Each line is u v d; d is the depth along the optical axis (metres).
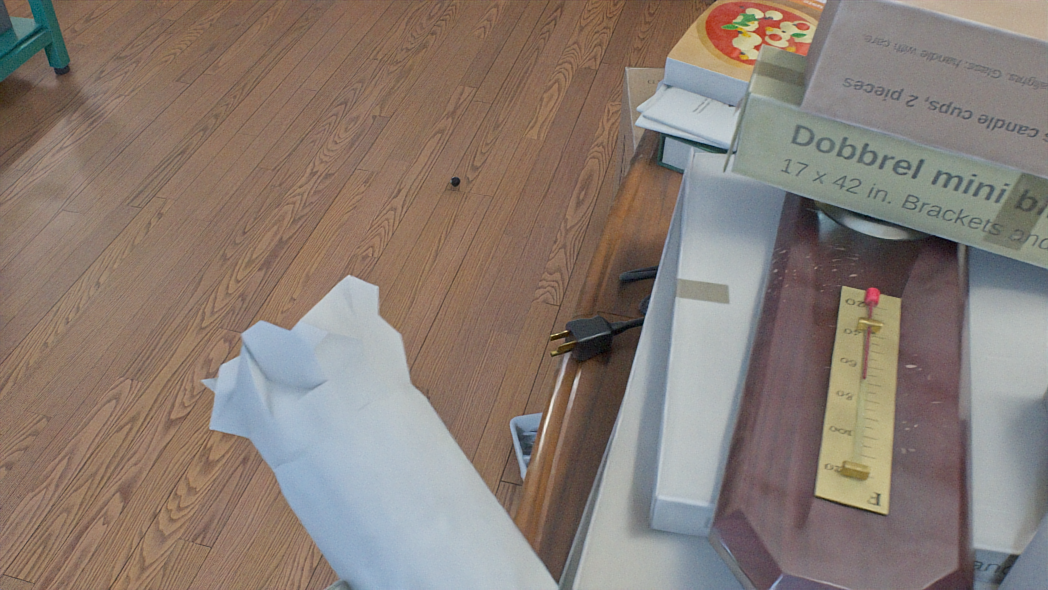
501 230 2.083
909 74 0.561
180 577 1.439
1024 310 0.627
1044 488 0.519
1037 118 0.556
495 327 1.858
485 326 1.859
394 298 1.914
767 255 0.664
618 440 0.578
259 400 0.375
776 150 0.630
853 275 0.616
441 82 2.552
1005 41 0.533
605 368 0.750
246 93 2.493
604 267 0.848
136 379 1.738
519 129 2.386
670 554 0.519
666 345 0.639
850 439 0.512
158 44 2.687
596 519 0.536
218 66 2.597
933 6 0.541
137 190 2.169
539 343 1.827
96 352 1.786
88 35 2.723
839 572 0.454
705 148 0.918
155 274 1.954
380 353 0.403
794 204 0.677
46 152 2.277
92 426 1.654
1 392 1.707
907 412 0.530
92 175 2.210
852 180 0.625
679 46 0.968
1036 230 0.606
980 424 0.553
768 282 0.623
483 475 1.594
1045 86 0.542
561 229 2.090
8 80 2.528
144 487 1.561
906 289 0.607
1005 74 0.545
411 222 2.098
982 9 0.548
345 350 0.383
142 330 1.833
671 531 0.529
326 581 1.440
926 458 0.506
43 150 2.283
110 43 2.688
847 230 0.652
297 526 1.512
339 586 0.388
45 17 2.437
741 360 0.588
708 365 0.585
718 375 0.579
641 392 0.607
